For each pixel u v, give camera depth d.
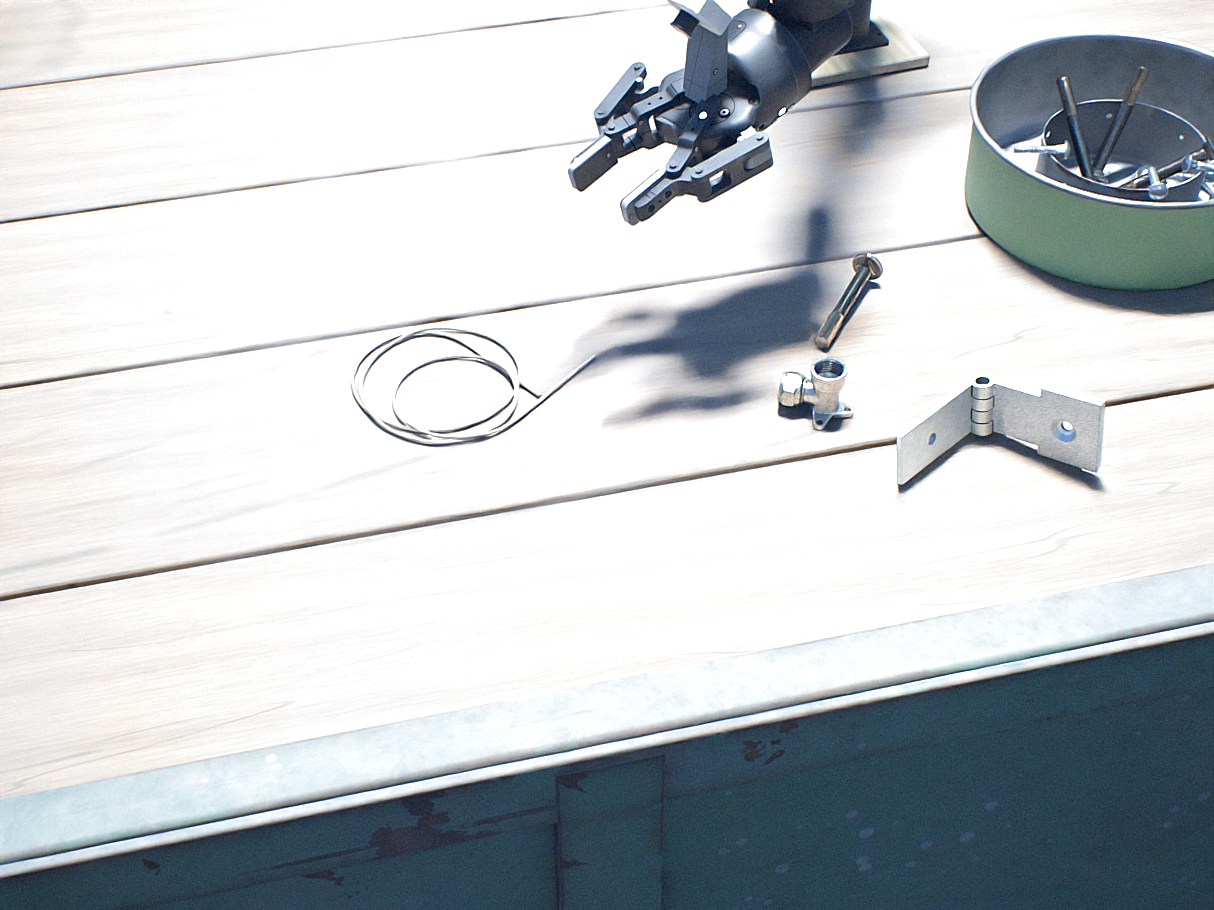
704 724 0.600
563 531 1.139
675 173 1.145
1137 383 1.245
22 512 1.154
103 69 1.570
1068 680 0.627
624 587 1.102
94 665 1.057
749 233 1.381
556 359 1.268
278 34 1.615
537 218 1.398
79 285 1.335
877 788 0.656
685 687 0.611
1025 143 1.473
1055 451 1.177
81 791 0.580
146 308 1.314
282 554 1.125
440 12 1.643
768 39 1.168
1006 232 1.346
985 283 1.332
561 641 1.069
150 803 0.576
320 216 1.401
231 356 1.272
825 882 0.693
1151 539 1.131
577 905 0.647
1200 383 1.246
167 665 1.057
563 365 1.263
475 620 1.082
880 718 0.614
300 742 0.595
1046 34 1.609
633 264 1.352
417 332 1.284
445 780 0.582
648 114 1.179
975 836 0.698
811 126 1.496
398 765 0.587
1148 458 1.188
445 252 1.365
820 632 1.074
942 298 1.319
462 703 1.034
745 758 0.611
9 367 1.264
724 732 0.598
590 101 1.527
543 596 1.097
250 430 1.213
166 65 1.576
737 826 0.650
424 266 1.351
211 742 1.014
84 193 1.426
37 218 1.407
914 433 1.151
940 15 1.636
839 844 0.676
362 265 1.353
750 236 1.378
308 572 1.113
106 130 1.496
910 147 1.471
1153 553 1.122
